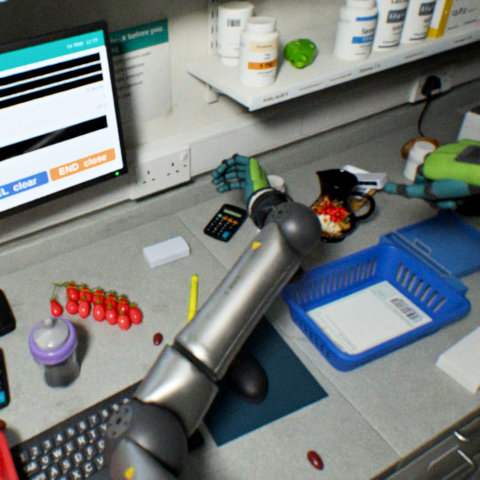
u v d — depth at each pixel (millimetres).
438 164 579
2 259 1011
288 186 1217
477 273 930
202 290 953
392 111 1378
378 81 1219
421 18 933
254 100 822
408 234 1019
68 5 838
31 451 698
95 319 901
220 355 566
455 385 748
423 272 858
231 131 1083
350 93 1194
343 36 902
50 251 1056
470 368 744
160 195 1132
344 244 1027
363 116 1259
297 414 731
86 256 1063
